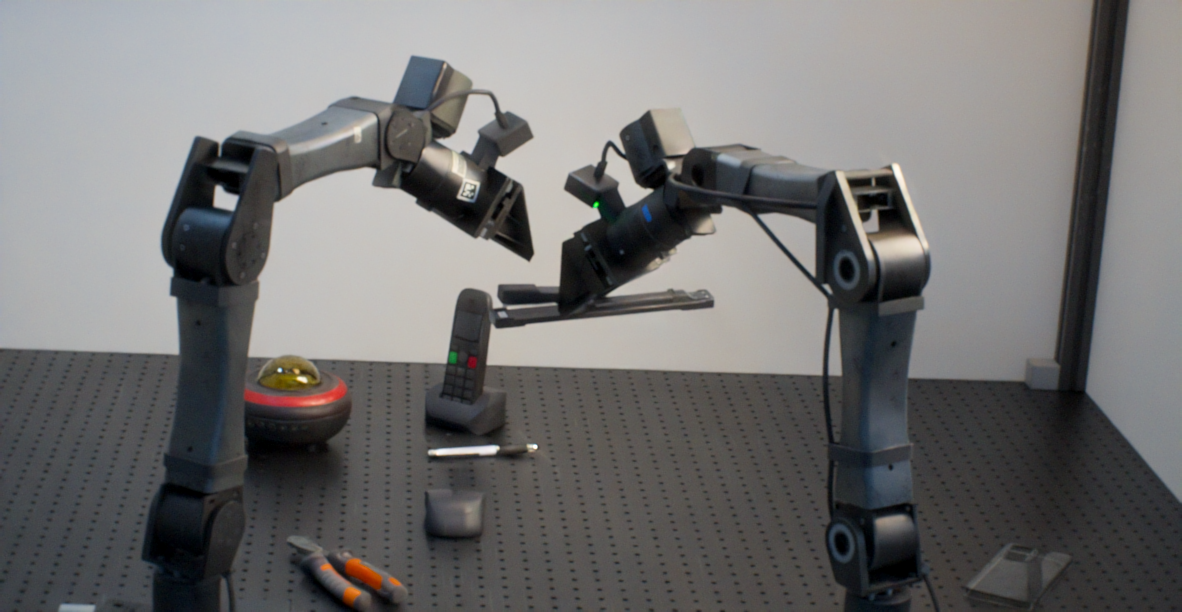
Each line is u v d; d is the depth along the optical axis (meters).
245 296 2.171
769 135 3.207
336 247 3.205
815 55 3.182
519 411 3.083
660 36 3.160
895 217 2.254
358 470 2.838
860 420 2.236
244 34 3.119
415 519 2.696
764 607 2.507
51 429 2.910
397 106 2.340
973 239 3.267
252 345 3.234
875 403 2.238
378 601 2.466
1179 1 2.948
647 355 3.278
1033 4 3.185
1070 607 2.548
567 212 3.216
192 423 2.192
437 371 3.225
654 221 2.471
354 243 3.206
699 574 2.586
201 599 2.203
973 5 3.179
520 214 2.514
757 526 2.734
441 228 3.209
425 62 2.418
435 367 3.242
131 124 3.140
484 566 2.574
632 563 2.606
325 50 3.133
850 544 2.247
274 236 3.195
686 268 3.249
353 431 2.971
